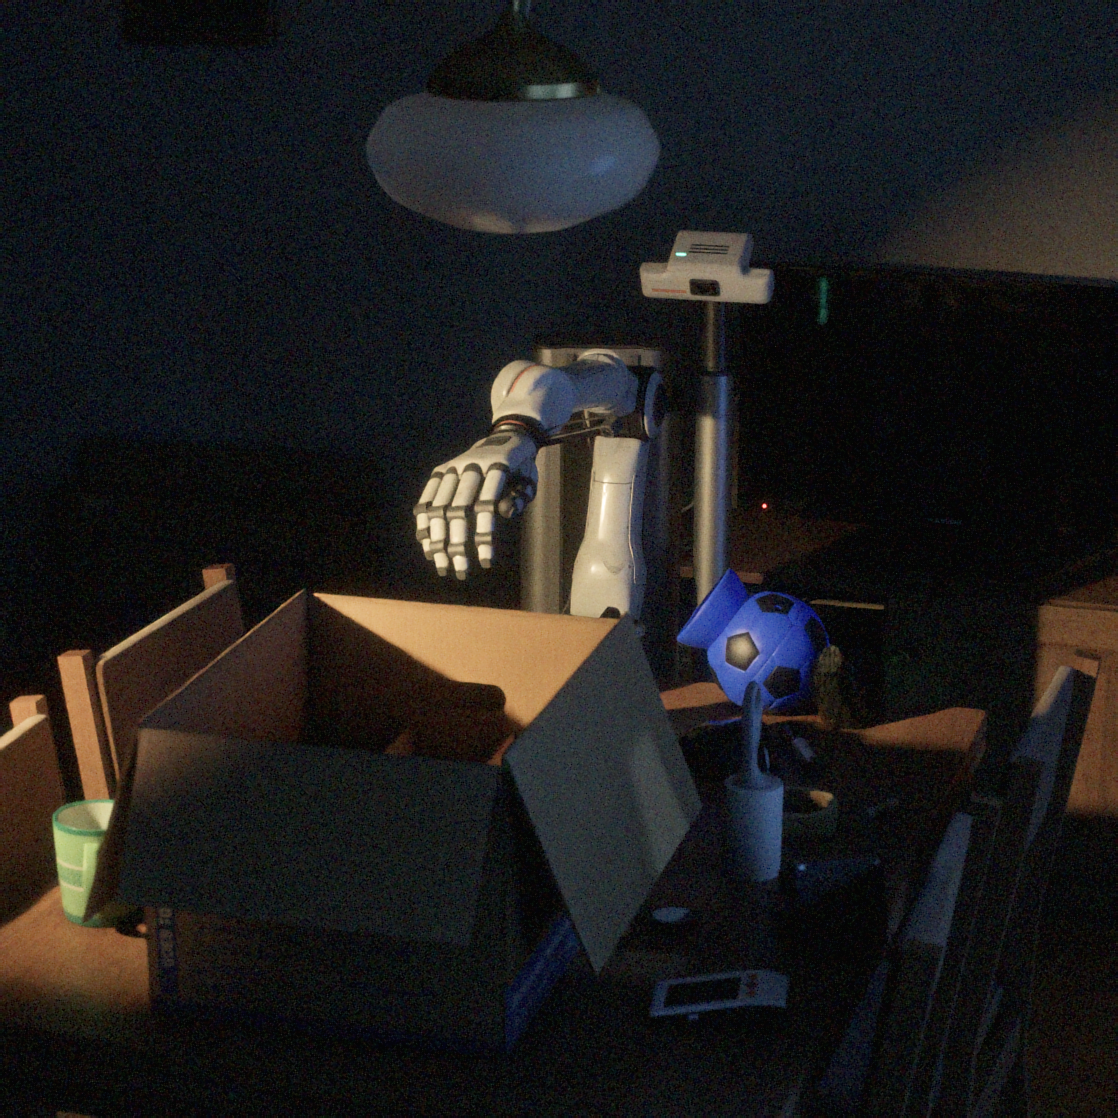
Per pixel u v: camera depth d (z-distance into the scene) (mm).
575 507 4059
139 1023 2646
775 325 4836
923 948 2501
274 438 5494
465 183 2759
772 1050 2603
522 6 5115
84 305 5538
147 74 5366
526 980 2626
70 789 5345
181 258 5449
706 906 2932
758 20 4995
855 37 4952
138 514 5493
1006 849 2983
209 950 2627
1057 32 4844
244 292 5430
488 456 3361
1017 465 4777
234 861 2528
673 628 4122
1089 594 4670
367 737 3023
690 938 2852
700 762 3287
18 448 5668
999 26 4871
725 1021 2664
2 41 5437
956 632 4682
